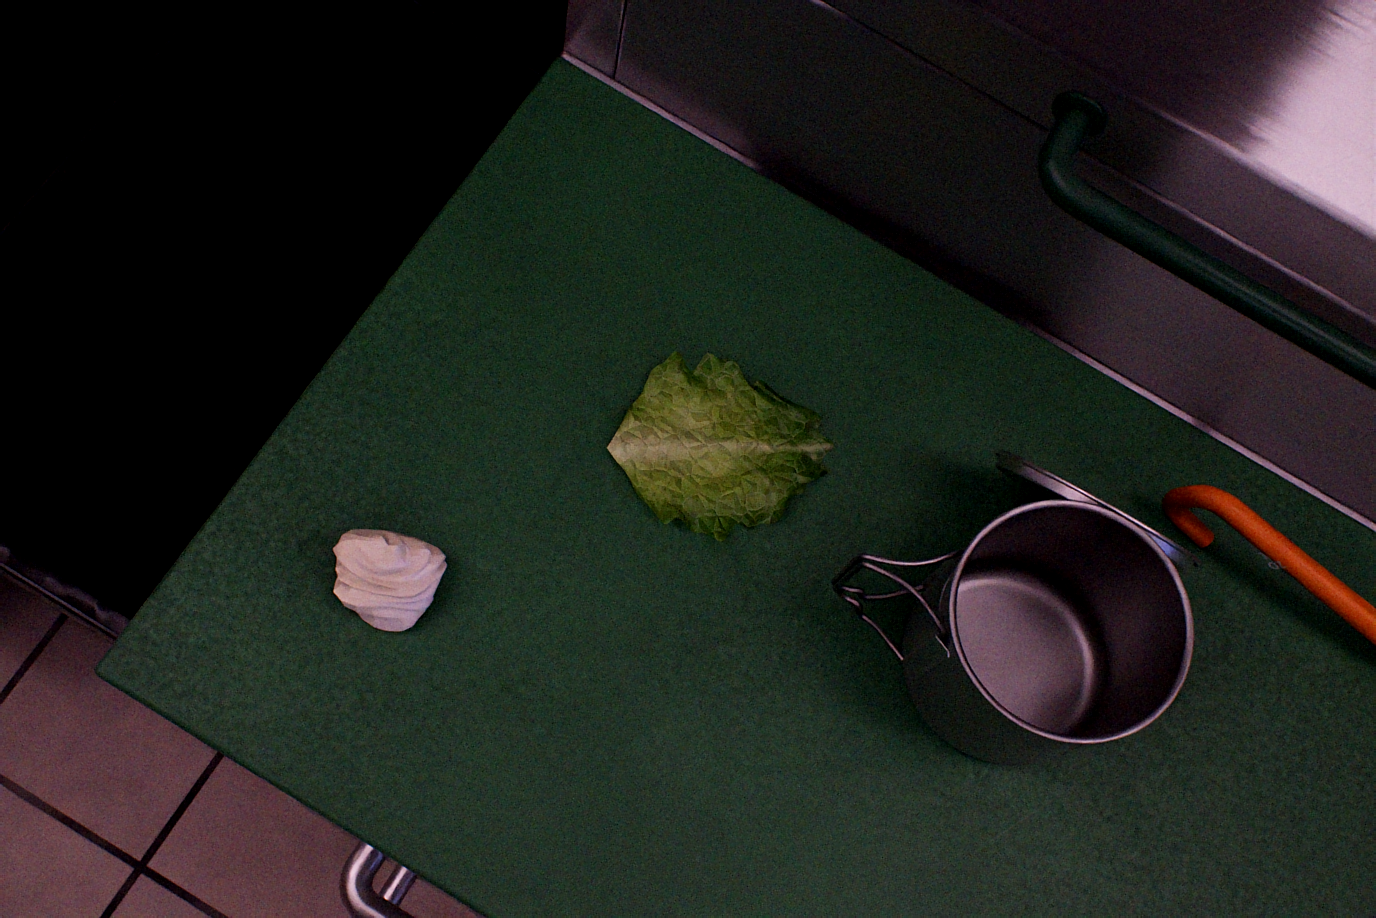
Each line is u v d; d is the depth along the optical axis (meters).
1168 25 0.623
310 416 0.719
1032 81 0.643
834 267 0.774
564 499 0.721
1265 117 0.619
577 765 0.685
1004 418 0.760
